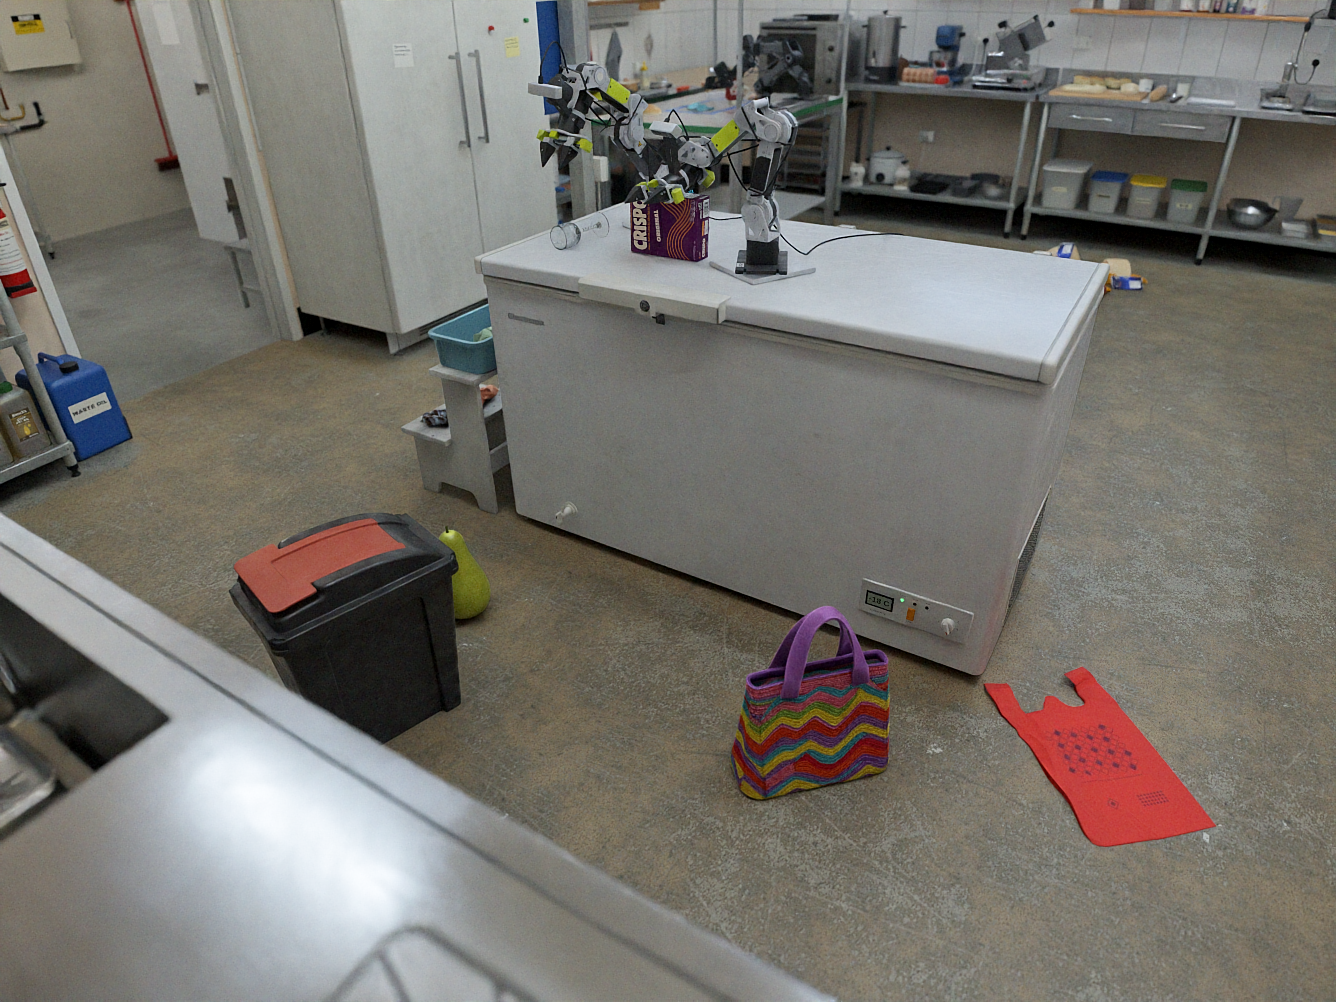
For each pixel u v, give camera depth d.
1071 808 1.780
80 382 3.126
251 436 3.351
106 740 1.084
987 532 1.877
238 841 0.729
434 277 3.953
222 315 4.610
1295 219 5.102
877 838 1.735
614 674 2.167
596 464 2.449
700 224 2.169
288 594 1.663
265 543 2.705
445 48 3.638
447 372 2.588
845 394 1.909
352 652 1.799
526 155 4.253
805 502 2.110
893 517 1.992
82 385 3.135
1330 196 5.006
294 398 3.648
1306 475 2.916
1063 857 1.681
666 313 2.003
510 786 1.872
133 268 5.485
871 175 5.998
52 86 5.898
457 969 0.631
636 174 5.338
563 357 2.322
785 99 4.939
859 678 1.752
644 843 1.740
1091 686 2.071
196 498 2.953
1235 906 1.571
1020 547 2.027
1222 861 1.655
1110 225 5.752
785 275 2.075
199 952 0.642
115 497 2.973
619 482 2.432
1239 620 2.275
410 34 3.465
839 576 2.161
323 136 3.553
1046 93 5.060
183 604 2.444
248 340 4.267
